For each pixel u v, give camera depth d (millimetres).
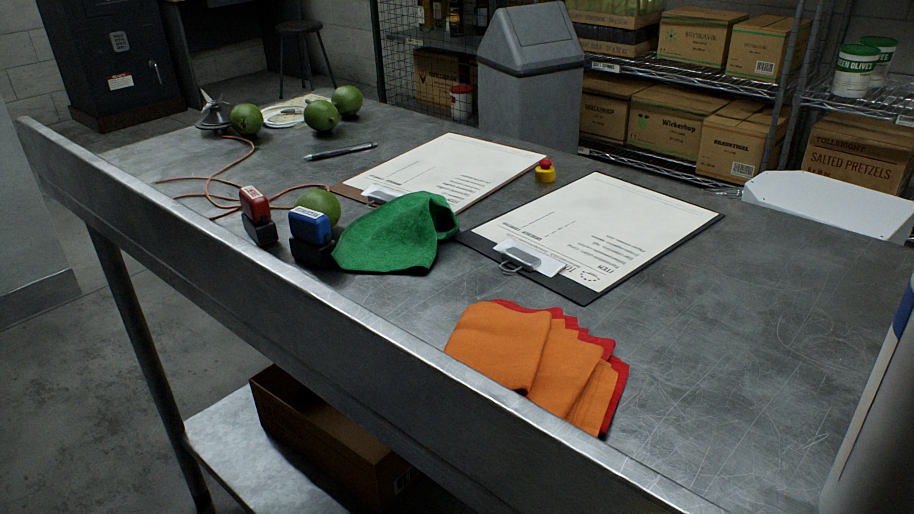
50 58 4109
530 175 1030
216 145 1197
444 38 3514
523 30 2651
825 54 2662
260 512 1265
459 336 614
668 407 576
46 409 1884
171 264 803
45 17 3906
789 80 2562
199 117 4255
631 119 3046
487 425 462
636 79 3298
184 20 4587
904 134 2401
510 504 487
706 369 618
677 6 2999
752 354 634
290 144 1187
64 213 3045
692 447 535
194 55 4819
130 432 1795
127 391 1944
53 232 2276
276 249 847
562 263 774
